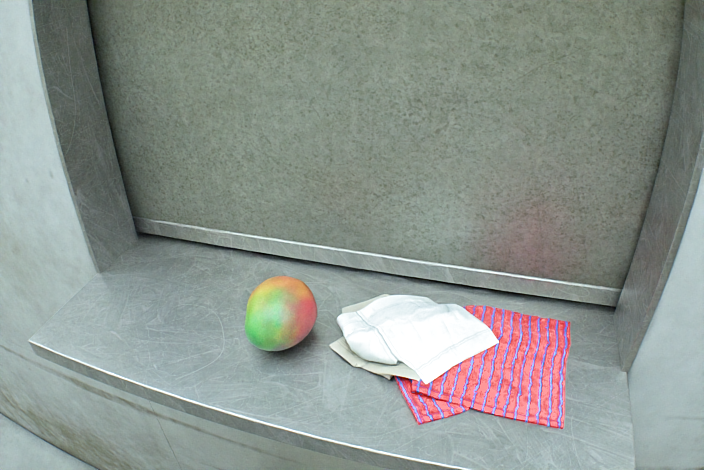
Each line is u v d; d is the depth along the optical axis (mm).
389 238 799
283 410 607
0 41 659
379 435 571
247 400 621
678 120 514
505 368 630
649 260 585
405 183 739
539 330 691
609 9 523
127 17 726
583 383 615
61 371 1162
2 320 1150
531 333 674
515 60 597
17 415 1563
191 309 777
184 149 831
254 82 725
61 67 694
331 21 643
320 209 810
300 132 747
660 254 545
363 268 840
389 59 648
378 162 734
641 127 584
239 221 876
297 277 842
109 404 1157
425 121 679
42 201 819
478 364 625
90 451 1426
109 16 734
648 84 552
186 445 1129
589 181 647
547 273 742
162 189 894
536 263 740
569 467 509
